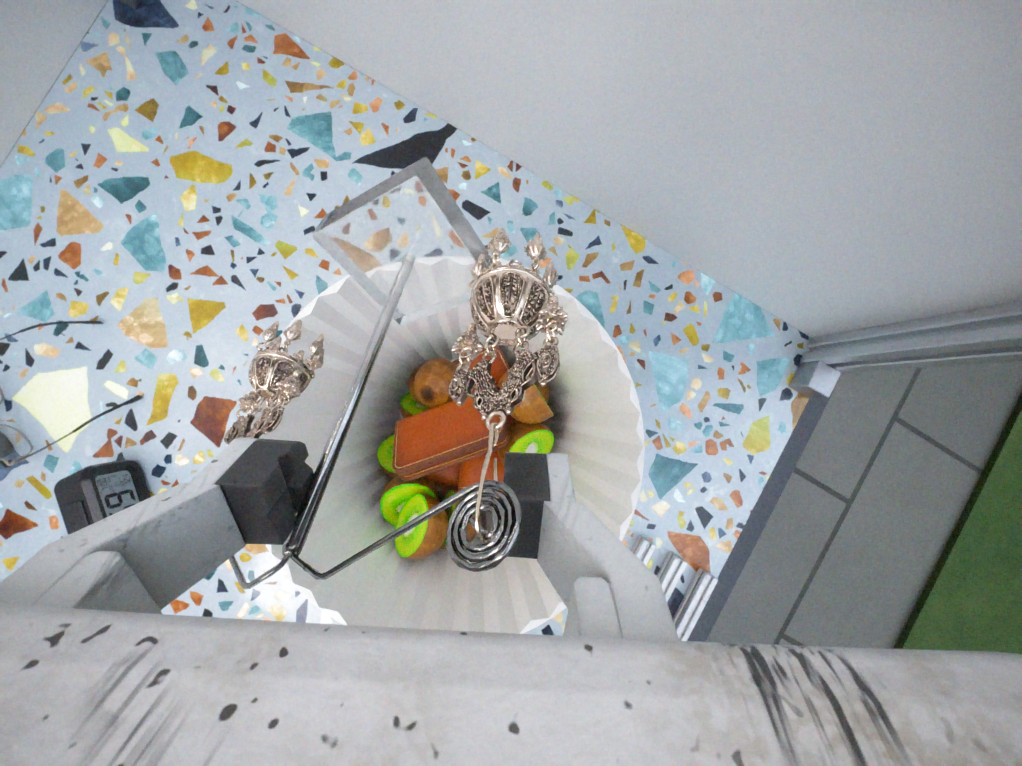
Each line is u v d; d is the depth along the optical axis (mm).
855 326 497
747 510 562
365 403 424
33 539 500
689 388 559
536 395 337
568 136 449
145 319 514
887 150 291
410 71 483
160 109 520
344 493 365
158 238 517
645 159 422
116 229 513
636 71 336
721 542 558
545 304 97
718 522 559
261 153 527
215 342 519
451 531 71
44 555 61
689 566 555
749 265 495
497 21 359
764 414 566
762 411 566
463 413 377
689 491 557
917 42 228
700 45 291
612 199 514
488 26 369
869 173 313
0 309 502
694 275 563
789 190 366
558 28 335
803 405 570
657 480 554
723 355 563
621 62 335
